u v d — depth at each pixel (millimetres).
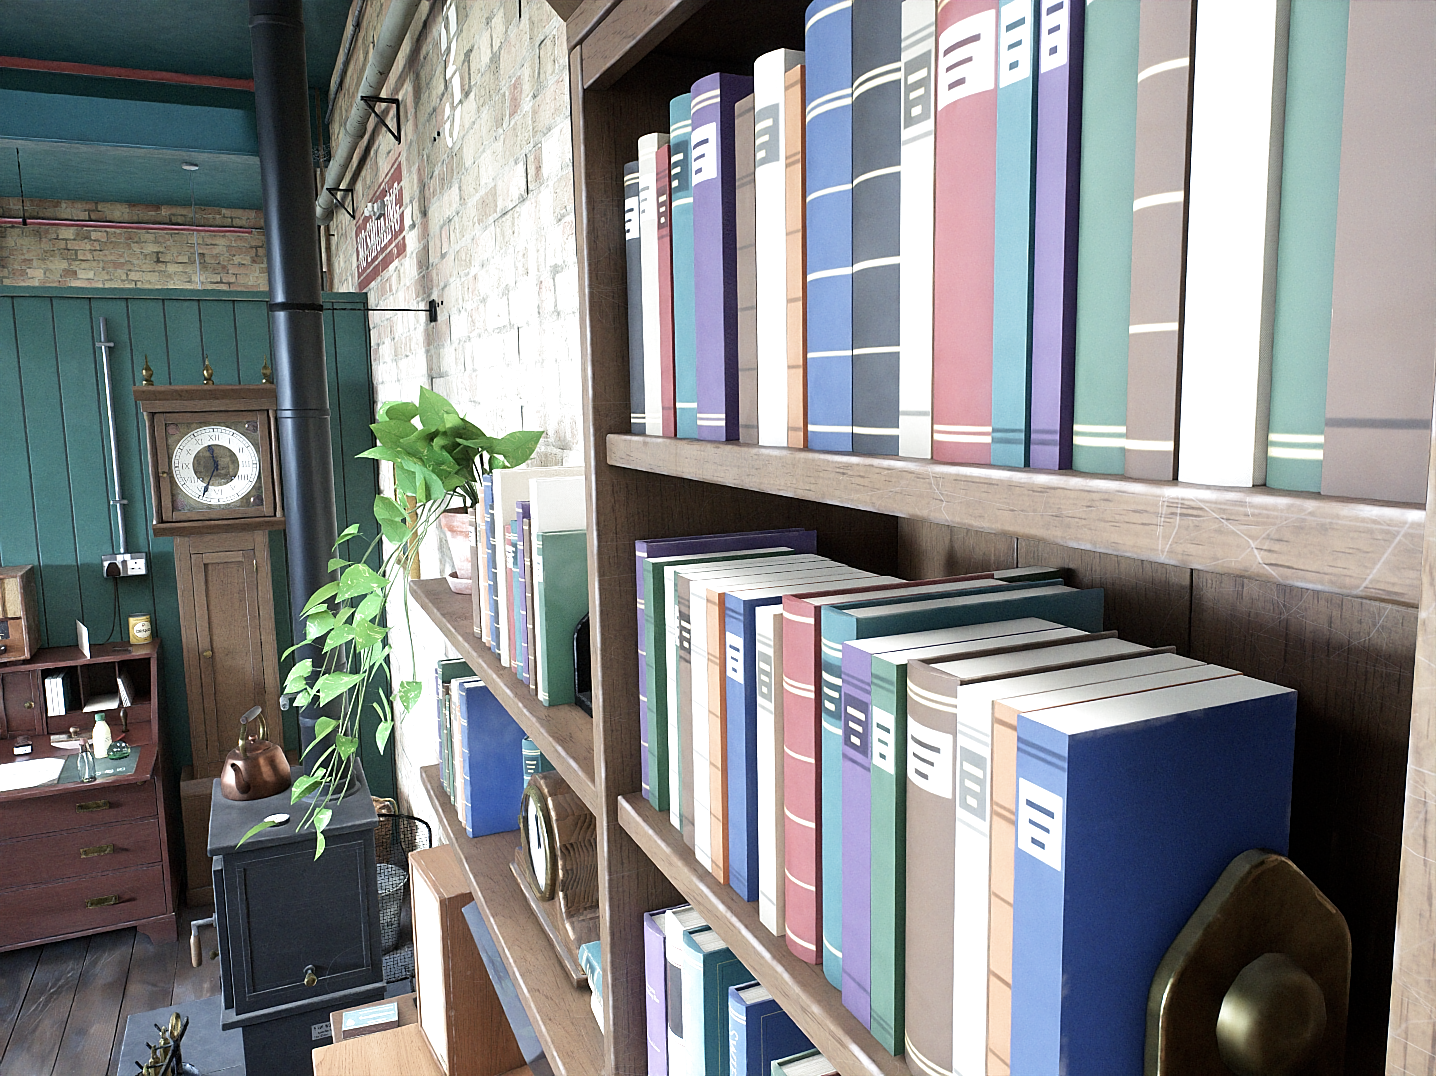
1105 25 315
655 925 764
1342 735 503
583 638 1131
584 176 705
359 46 4011
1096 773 352
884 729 448
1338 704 504
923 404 414
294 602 2773
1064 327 341
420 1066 1953
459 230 2476
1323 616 508
